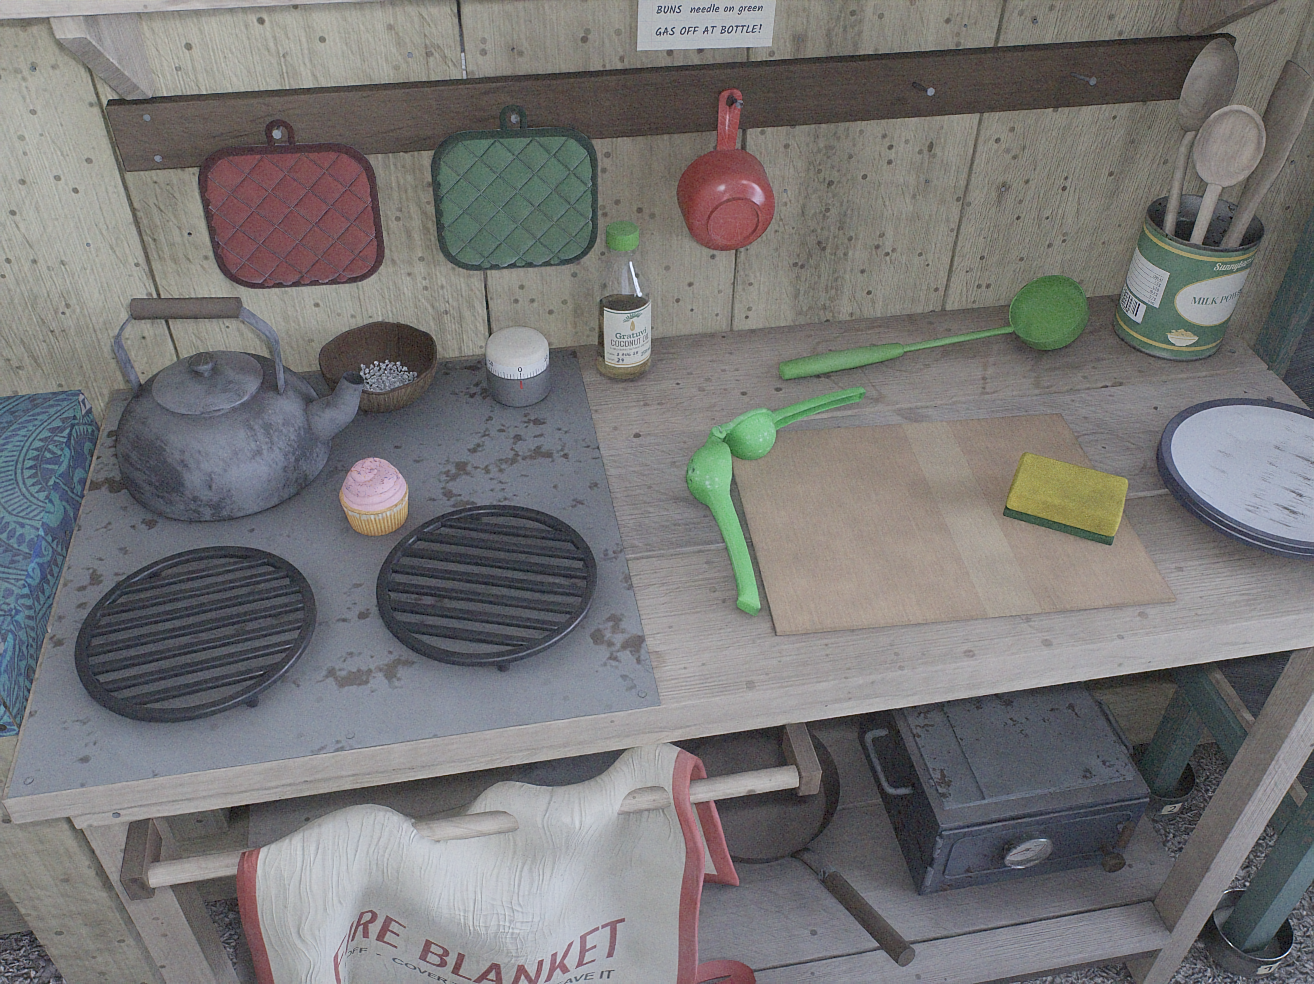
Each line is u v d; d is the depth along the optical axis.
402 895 0.947
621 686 0.950
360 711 0.927
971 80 1.180
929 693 1.044
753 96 1.147
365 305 1.242
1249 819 1.367
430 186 1.170
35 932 1.177
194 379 1.087
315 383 1.254
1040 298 1.346
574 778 1.513
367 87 1.081
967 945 1.513
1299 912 1.725
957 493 1.132
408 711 0.928
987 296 1.390
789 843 1.617
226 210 1.093
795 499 1.122
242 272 1.134
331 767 0.908
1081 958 1.509
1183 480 1.100
